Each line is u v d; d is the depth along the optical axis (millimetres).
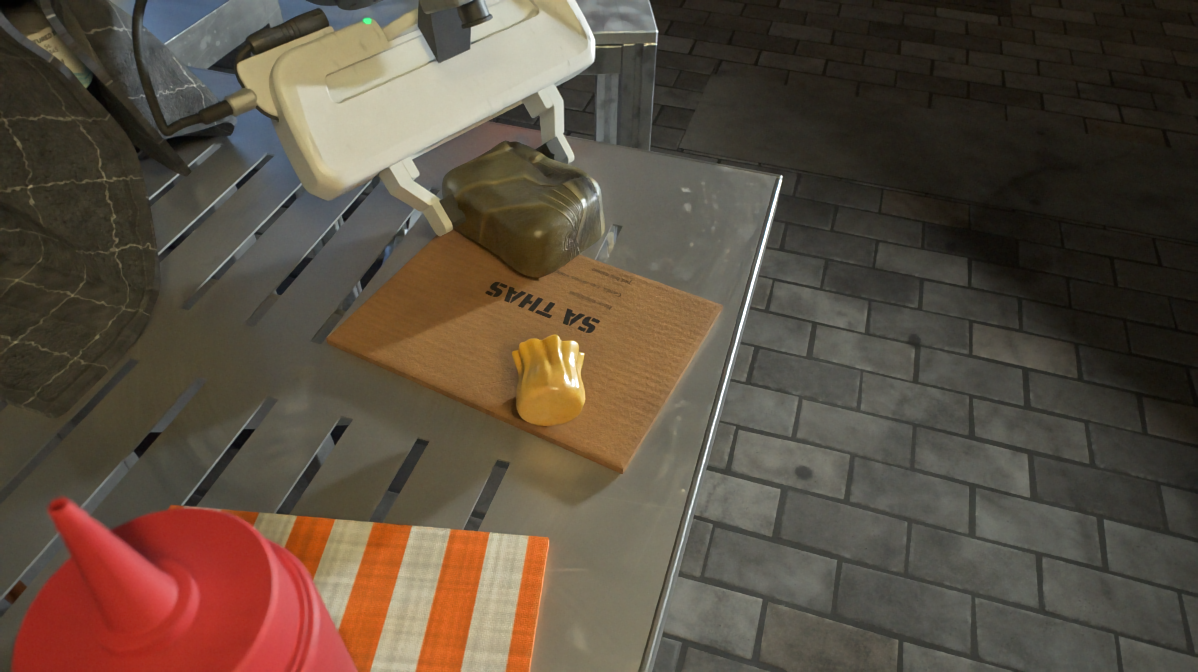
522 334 433
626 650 319
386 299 451
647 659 317
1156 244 1857
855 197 1963
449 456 383
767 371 1563
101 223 435
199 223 823
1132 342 1634
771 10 2689
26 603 329
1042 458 1430
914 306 1699
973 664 1171
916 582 1260
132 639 138
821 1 2745
